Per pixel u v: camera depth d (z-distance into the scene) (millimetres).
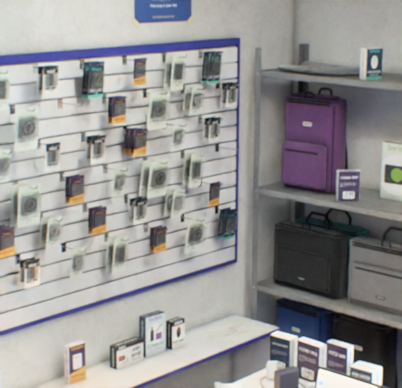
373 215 4757
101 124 4448
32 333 4370
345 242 5038
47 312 4385
